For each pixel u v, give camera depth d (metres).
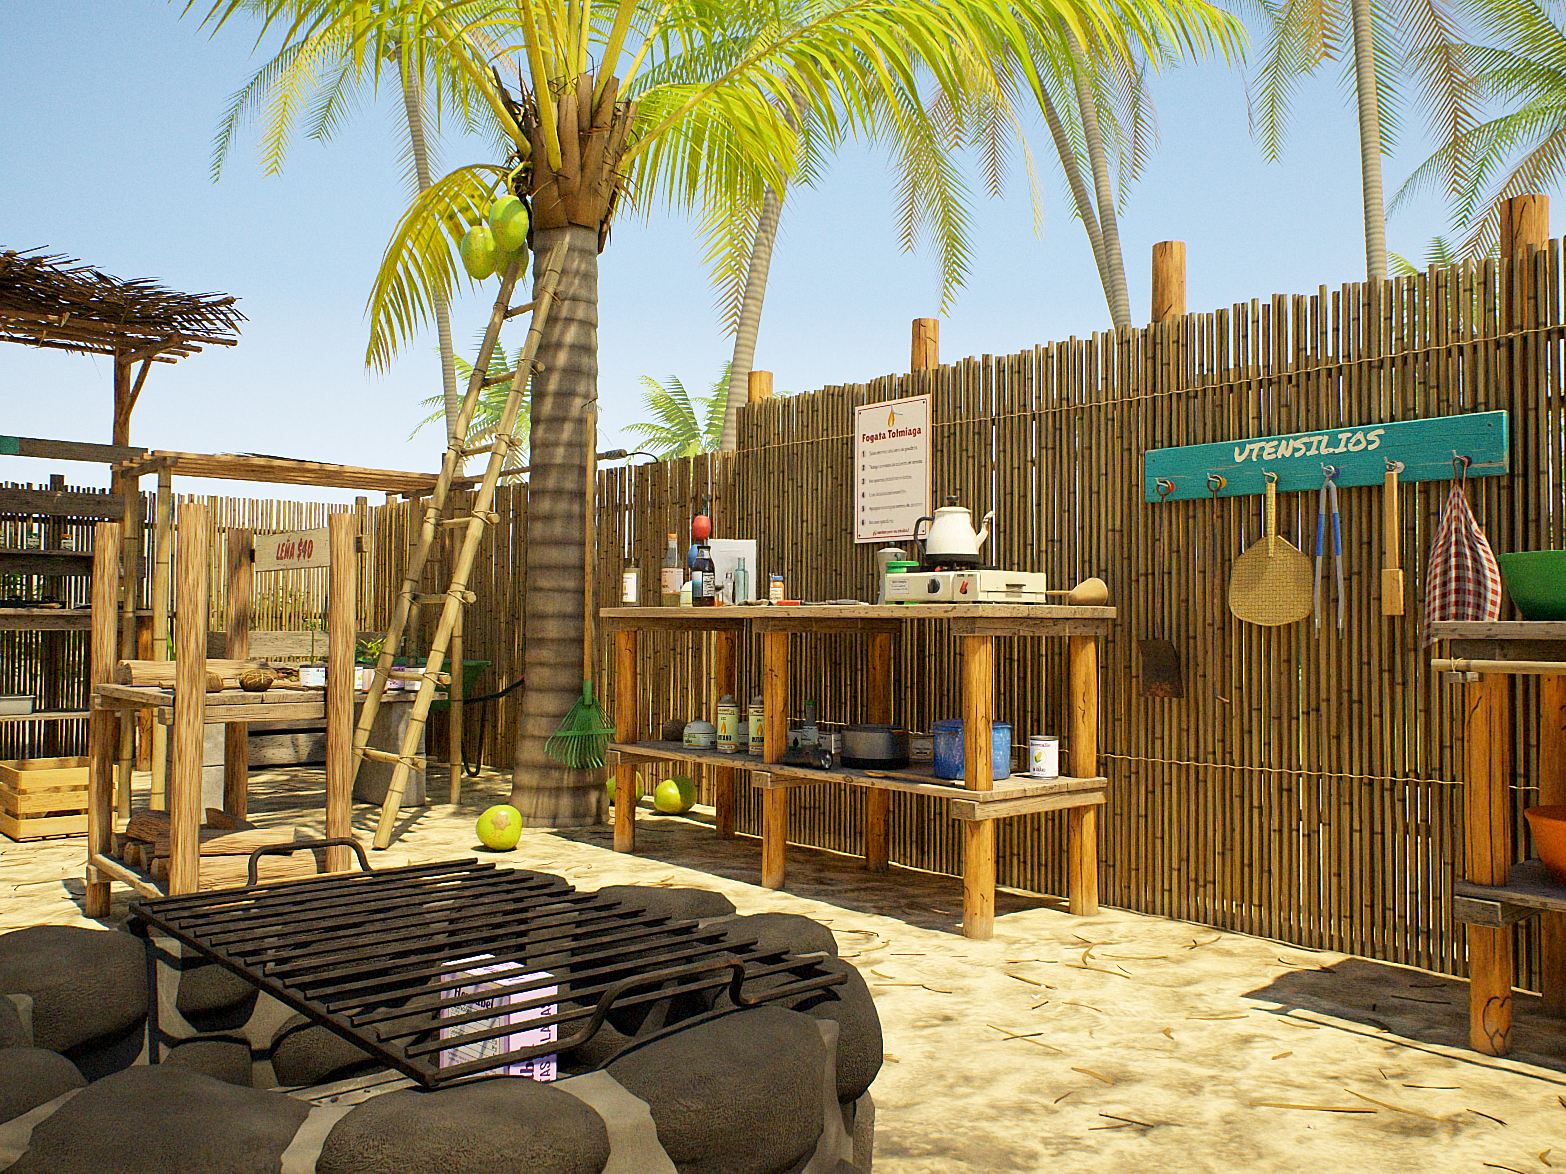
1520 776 2.782
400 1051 0.941
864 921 3.361
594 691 5.057
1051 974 2.857
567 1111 0.888
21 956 1.266
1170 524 3.458
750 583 4.539
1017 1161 1.863
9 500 6.717
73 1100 0.901
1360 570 3.065
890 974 2.864
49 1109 0.920
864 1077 1.146
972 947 3.096
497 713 6.856
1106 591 3.528
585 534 5.000
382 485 5.655
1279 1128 1.981
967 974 2.867
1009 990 2.739
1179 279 3.530
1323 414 3.134
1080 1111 2.048
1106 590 3.528
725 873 3.985
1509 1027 2.344
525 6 4.397
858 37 5.261
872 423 4.290
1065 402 3.719
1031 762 3.456
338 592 3.034
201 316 6.573
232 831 3.065
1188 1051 2.357
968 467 3.992
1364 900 3.031
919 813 4.115
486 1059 0.931
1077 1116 2.027
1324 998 2.696
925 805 4.093
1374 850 3.017
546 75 4.991
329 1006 1.028
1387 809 2.994
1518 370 2.805
